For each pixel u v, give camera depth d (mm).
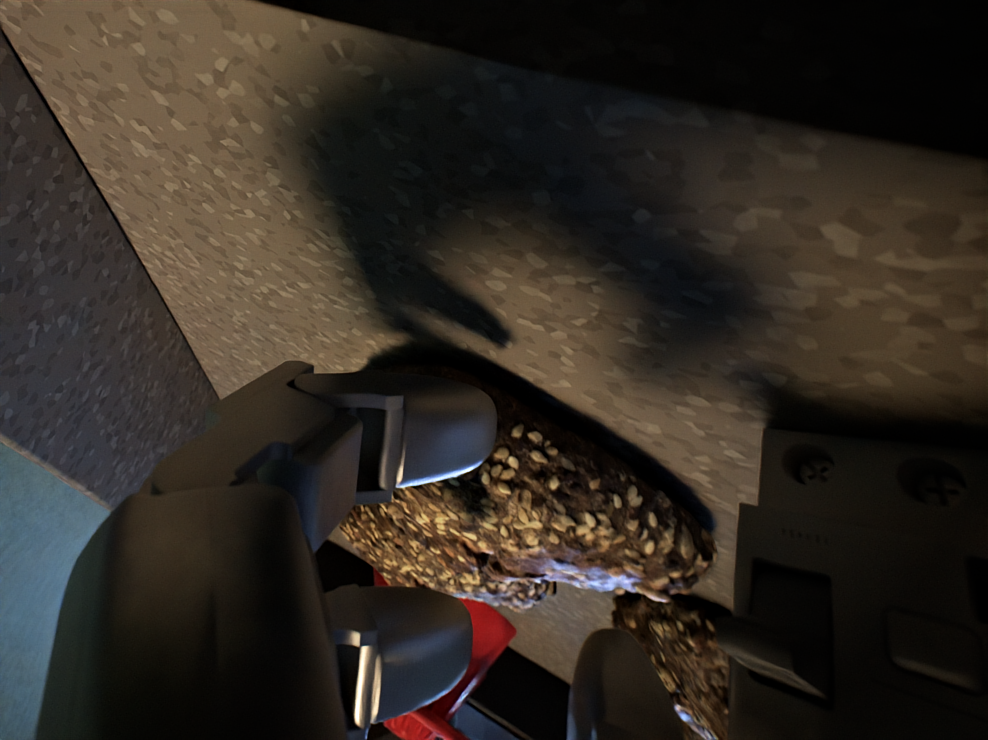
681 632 271
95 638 87
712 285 132
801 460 156
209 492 110
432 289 185
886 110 99
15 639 329
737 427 168
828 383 140
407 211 160
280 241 206
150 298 299
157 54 157
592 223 134
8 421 237
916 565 125
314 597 97
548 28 116
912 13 109
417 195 153
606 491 194
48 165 213
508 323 180
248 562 98
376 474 161
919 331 119
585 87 109
